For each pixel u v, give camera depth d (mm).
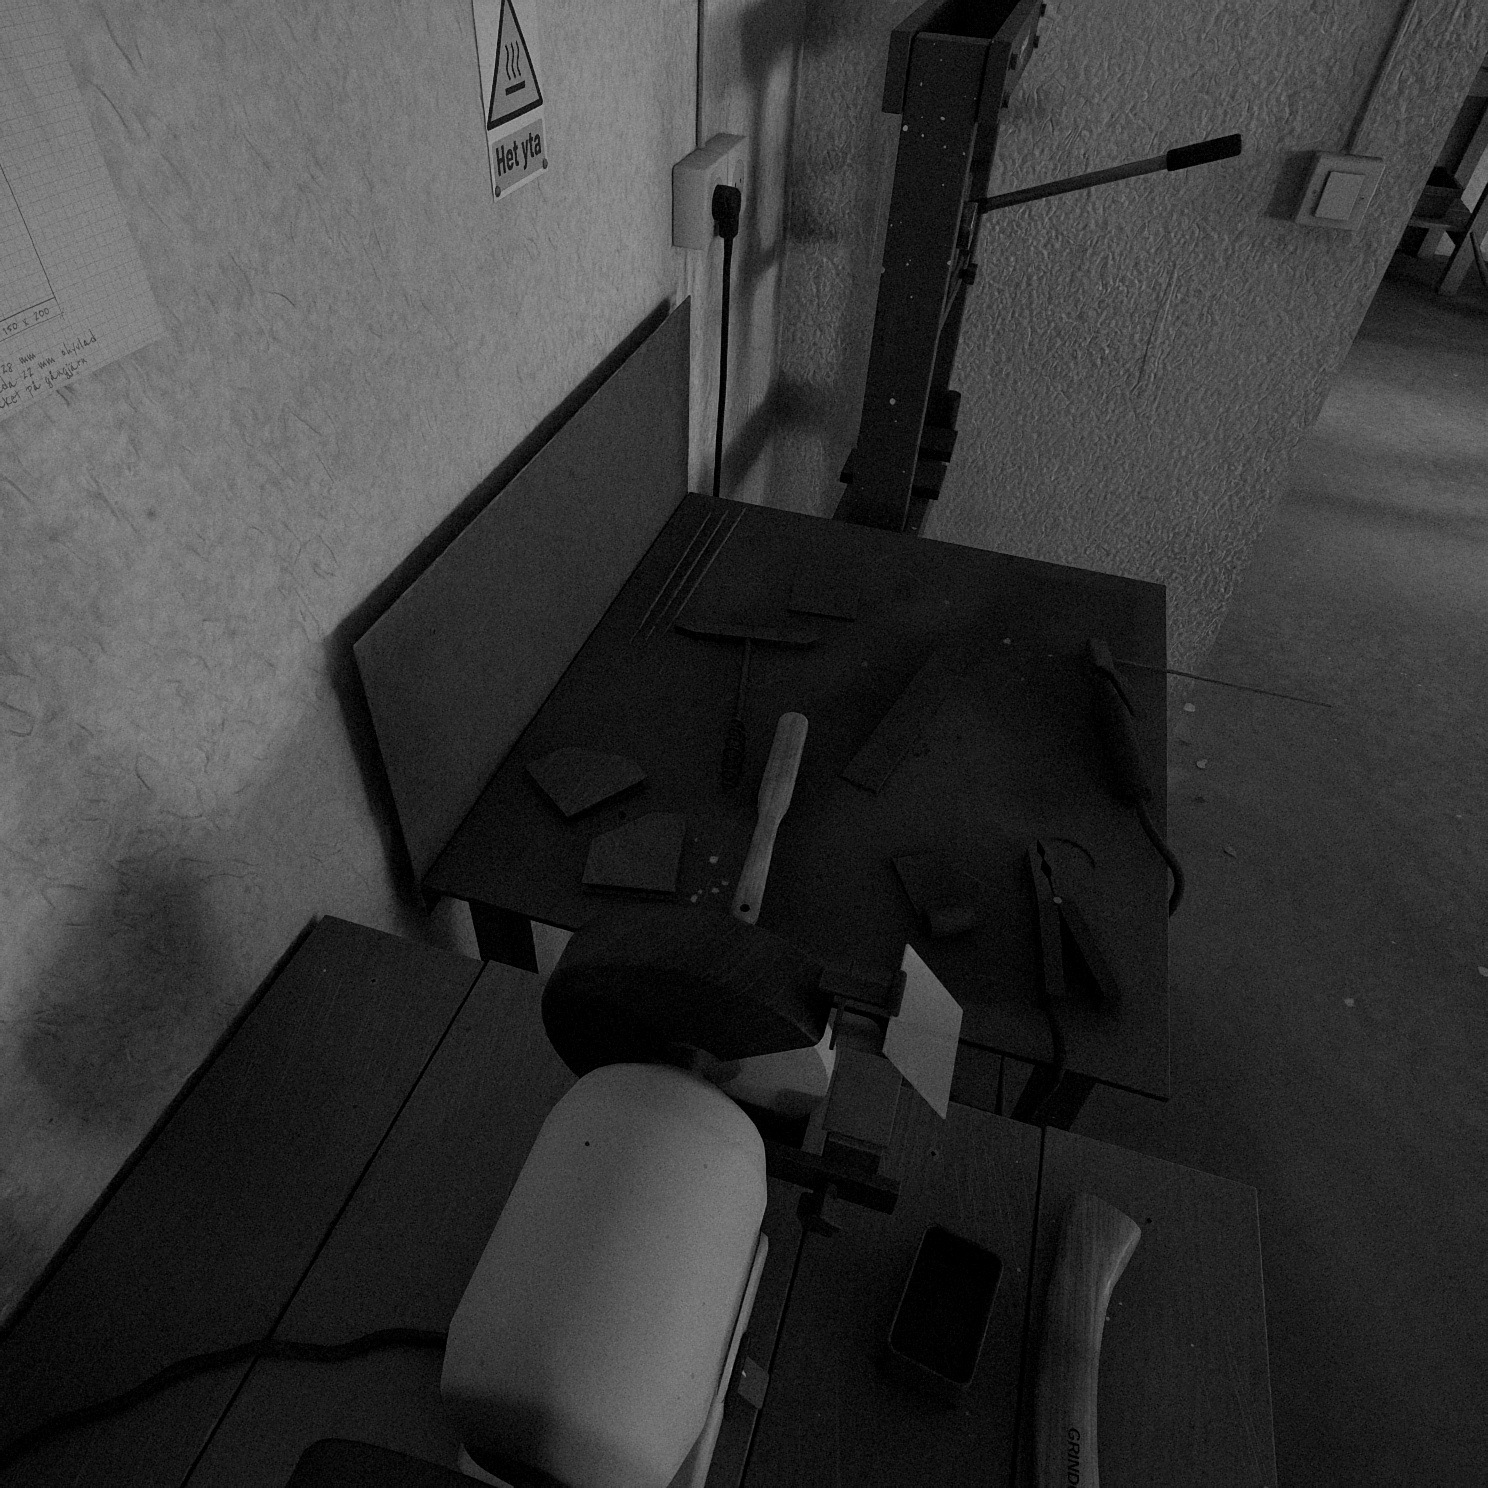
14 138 424
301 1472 379
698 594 1217
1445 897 1968
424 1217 626
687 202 1155
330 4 581
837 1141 545
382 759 832
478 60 733
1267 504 1763
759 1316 593
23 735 499
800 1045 510
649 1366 410
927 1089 1311
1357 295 1523
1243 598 2683
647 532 1265
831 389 1860
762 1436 551
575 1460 397
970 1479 541
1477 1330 1406
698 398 1433
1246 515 1787
